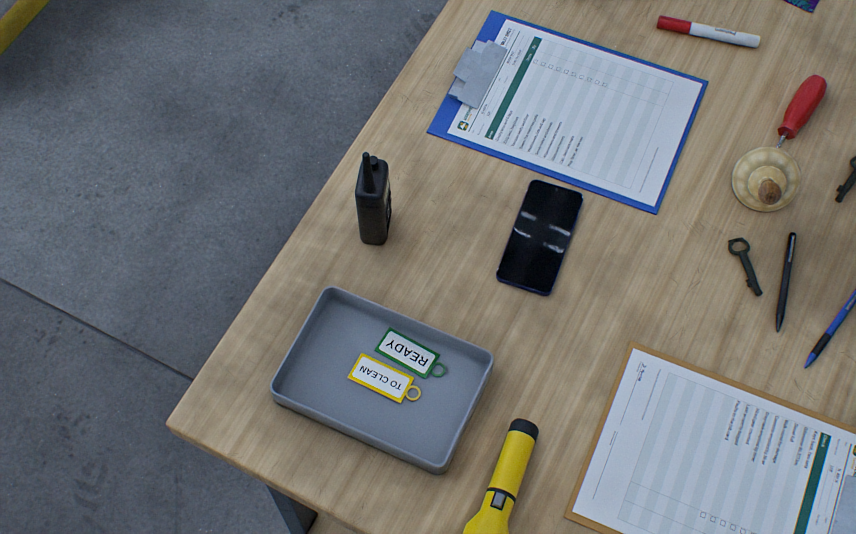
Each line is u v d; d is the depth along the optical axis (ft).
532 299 4.146
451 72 4.689
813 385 3.957
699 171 4.420
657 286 4.165
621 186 4.374
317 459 3.849
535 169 4.425
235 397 3.969
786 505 3.729
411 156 4.478
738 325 4.079
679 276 4.185
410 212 4.345
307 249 4.269
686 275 4.187
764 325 4.078
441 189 4.396
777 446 3.832
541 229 4.263
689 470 3.794
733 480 3.775
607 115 4.547
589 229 4.294
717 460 3.811
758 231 4.277
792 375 3.977
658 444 3.842
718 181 4.395
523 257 4.205
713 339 4.053
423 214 4.340
